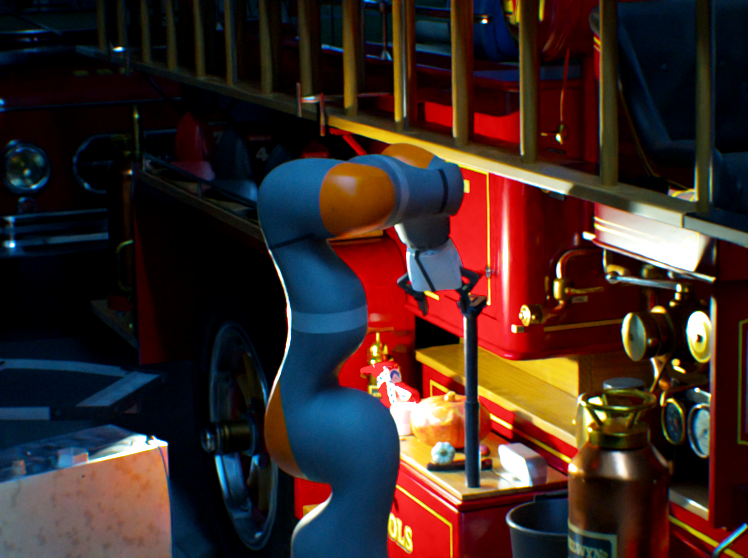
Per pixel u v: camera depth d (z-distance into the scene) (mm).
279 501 5226
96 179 8722
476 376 3961
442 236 3658
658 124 3546
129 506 4273
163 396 8105
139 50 6469
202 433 5530
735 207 3351
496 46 5947
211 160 5851
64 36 9827
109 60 6442
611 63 3350
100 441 4343
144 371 5350
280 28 5346
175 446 7347
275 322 5207
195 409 5979
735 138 3875
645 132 3530
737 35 3847
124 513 4266
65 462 4172
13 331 9430
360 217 3202
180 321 6467
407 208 3454
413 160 3574
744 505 3432
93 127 8595
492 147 3972
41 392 5239
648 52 3773
